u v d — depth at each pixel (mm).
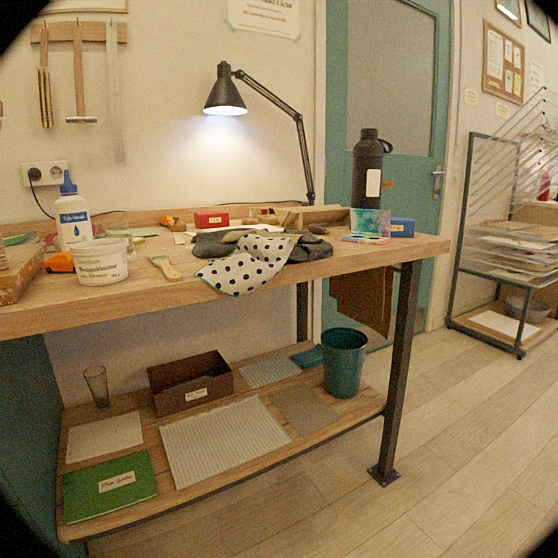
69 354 1053
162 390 1097
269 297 1425
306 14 1173
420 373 1692
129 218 1022
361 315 1213
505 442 1191
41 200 903
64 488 679
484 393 1502
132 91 955
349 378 1025
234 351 1402
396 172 1639
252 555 825
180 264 580
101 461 789
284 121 1250
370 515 942
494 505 930
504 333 1890
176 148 1073
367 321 1185
